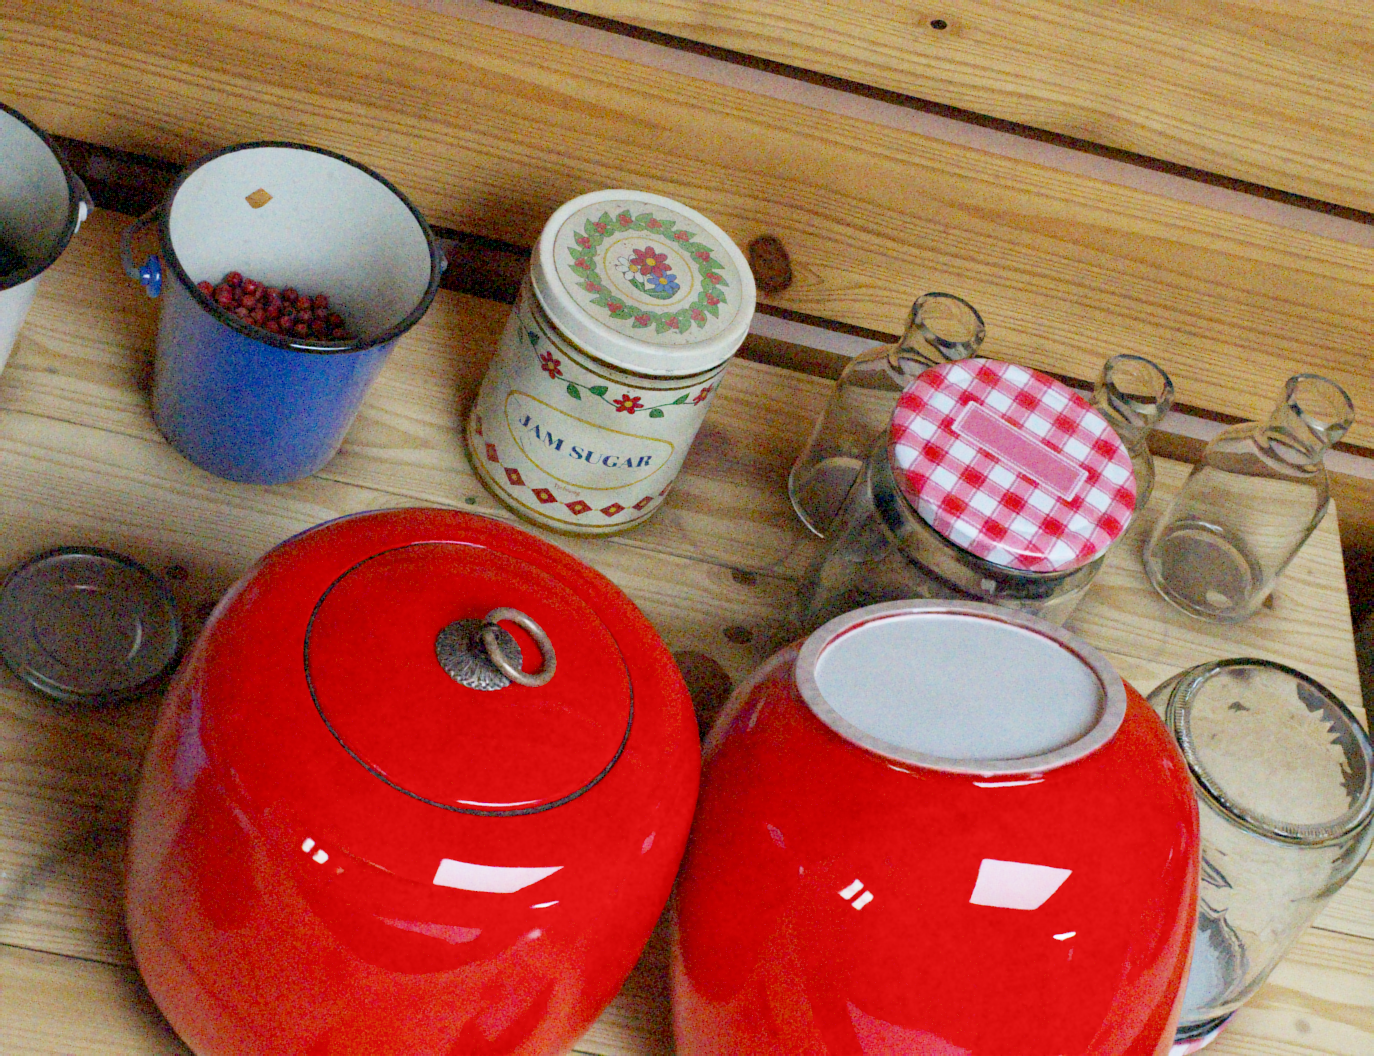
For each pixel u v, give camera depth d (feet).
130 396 4.578
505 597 3.682
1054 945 3.650
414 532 3.745
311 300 4.635
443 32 4.599
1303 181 4.769
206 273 4.583
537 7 4.611
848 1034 3.698
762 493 4.824
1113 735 3.739
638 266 4.471
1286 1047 4.470
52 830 4.099
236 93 4.695
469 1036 3.642
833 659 3.862
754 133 4.727
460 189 4.824
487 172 4.798
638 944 3.739
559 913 3.545
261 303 4.616
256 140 4.762
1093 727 3.769
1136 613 4.900
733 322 4.460
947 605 3.965
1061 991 3.676
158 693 4.277
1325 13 4.533
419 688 3.564
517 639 3.644
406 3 4.563
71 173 4.328
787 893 3.685
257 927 3.570
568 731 3.596
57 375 4.562
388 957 3.532
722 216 4.852
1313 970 4.569
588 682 3.647
